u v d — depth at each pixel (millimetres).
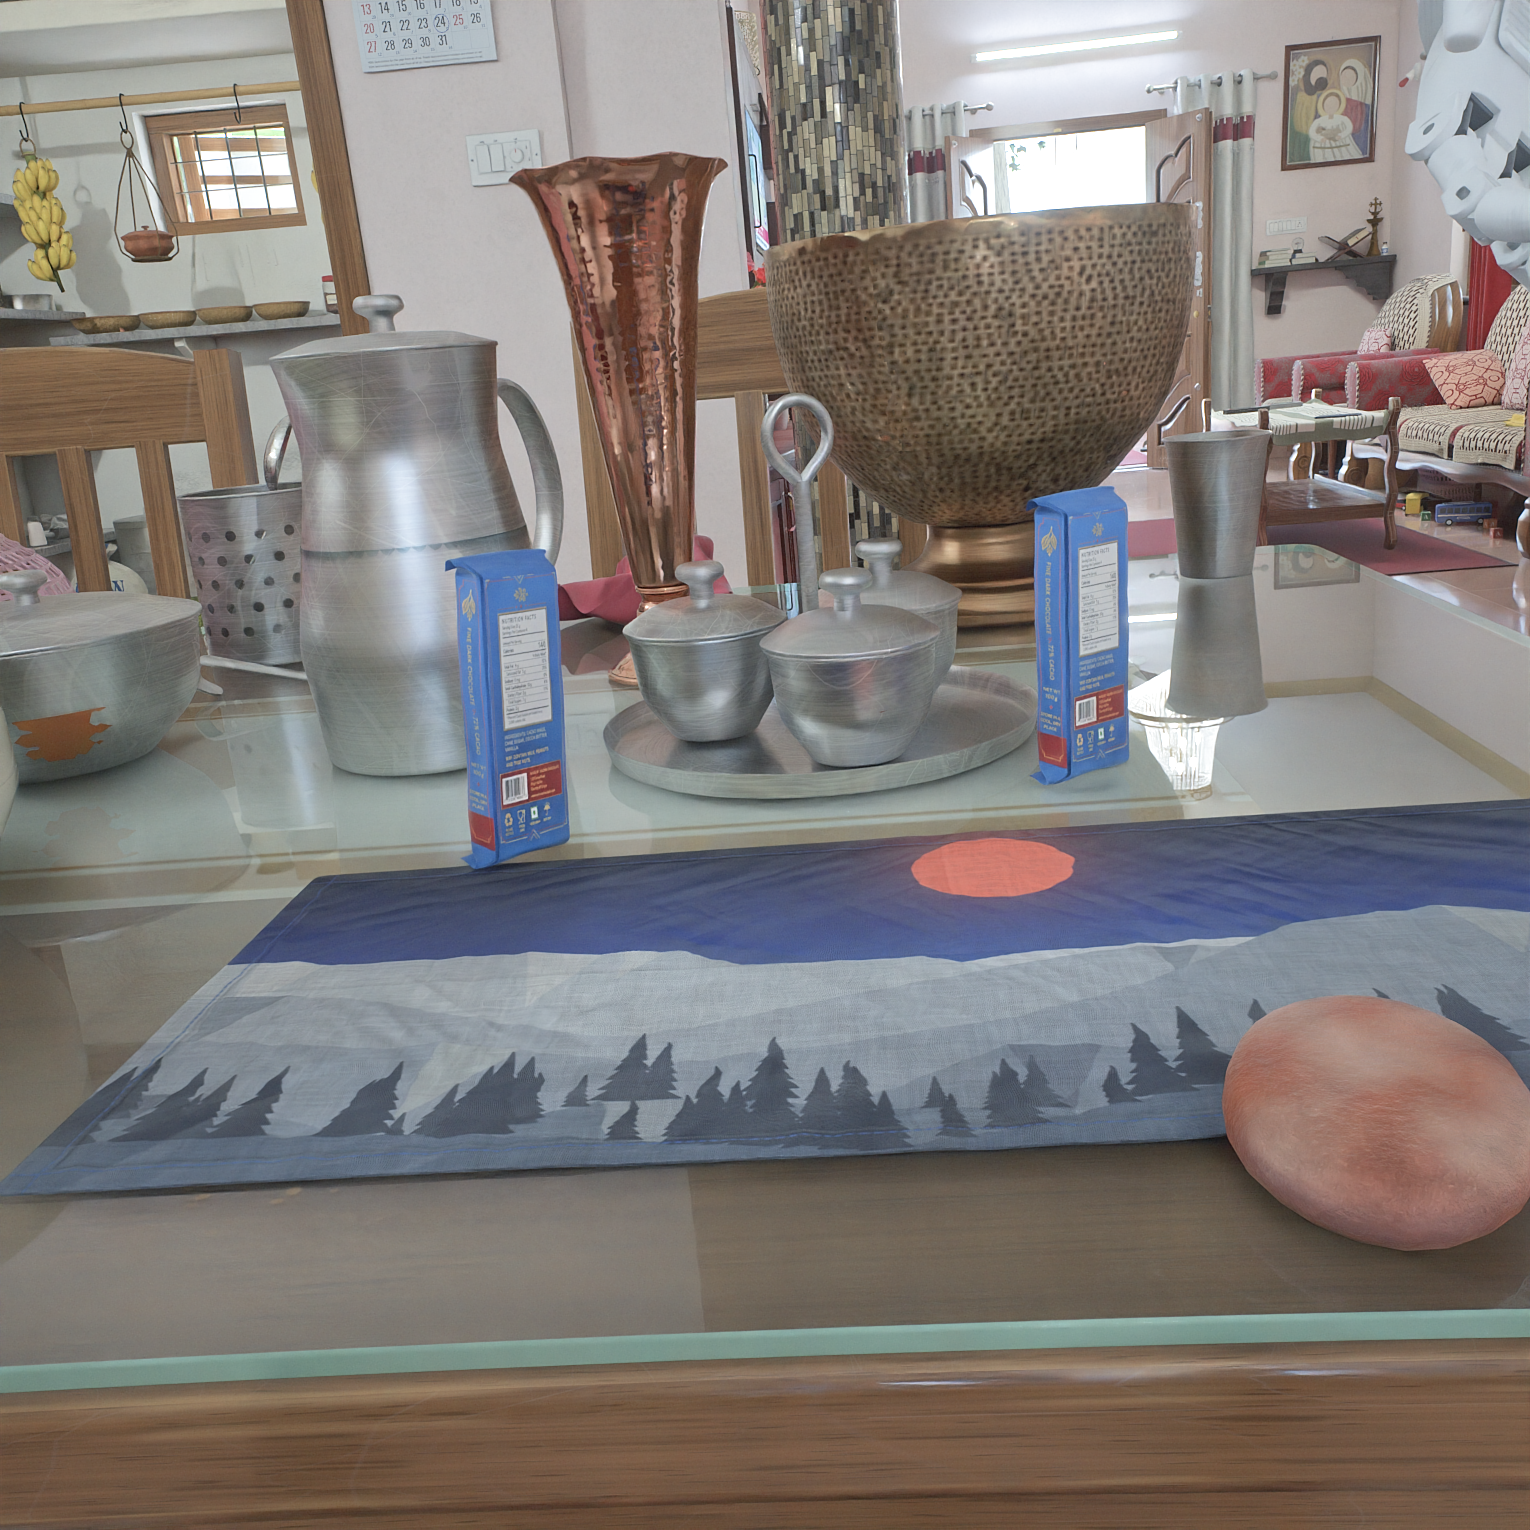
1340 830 494
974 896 464
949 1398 266
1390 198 8698
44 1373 279
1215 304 8839
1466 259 7892
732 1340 269
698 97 2669
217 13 4824
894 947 429
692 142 2691
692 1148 331
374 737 661
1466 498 6604
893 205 2707
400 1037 399
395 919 489
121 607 719
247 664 868
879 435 849
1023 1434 267
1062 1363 265
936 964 415
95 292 5738
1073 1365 265
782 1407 268
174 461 5909
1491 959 391
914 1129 330
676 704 654
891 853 508
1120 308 803
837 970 418
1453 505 5876
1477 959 391
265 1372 277
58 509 5990
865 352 821
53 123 5572
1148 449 9120
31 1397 282
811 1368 269
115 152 5588
